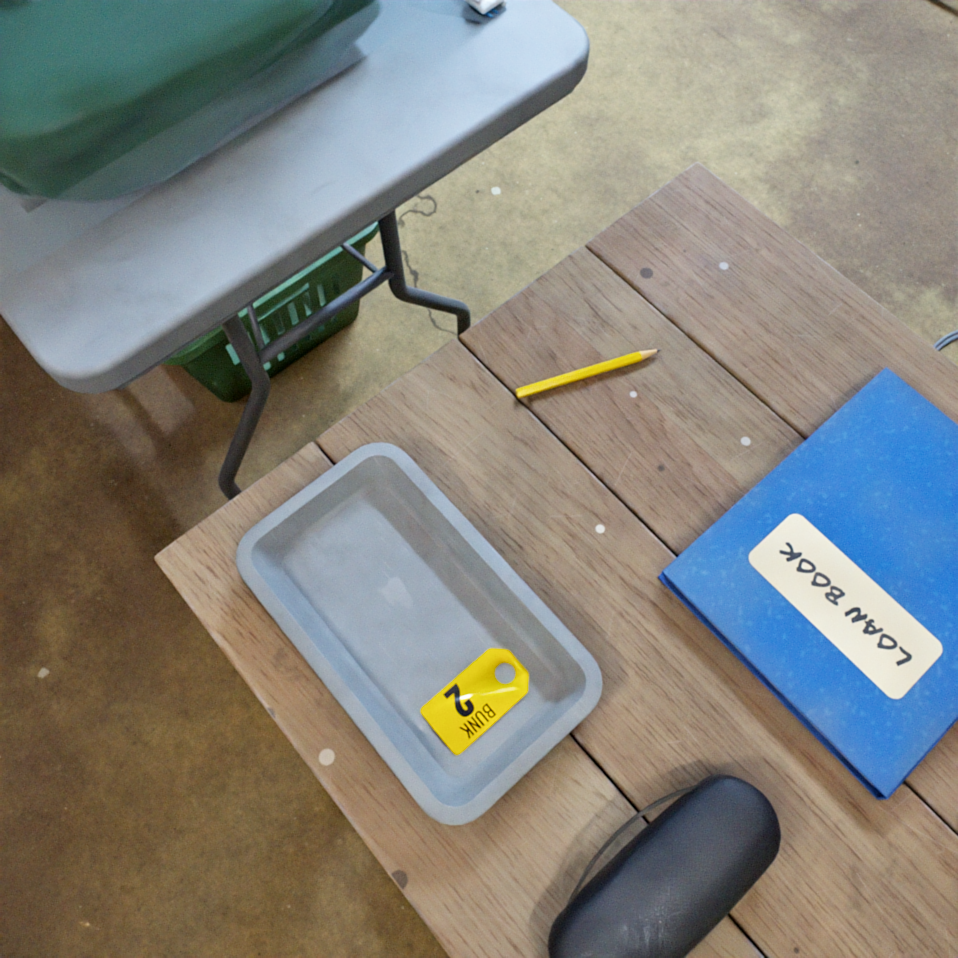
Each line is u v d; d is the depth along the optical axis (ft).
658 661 1.748
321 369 4.894
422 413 1.985
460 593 1.793
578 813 1.627
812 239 5.296
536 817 1.624
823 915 1.557
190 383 4.852
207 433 4.720
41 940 3.697
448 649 1.744
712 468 1.929
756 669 1.736
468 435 1.961
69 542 4.453
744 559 1.786
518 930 1.545
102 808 3.918
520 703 1.699
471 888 1.573
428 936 3.709
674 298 2.122
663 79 5.862
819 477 1.865
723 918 1.482
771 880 1.581
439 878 1.580
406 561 1.821
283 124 2.445
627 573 1.826
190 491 4.576
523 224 5.336
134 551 4.434
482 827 1.616
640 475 1.921
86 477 4.607
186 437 4.710
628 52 5.969
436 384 2.017
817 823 1.622
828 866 1.591
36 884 3.787
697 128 5.676
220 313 2.260
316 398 4.815
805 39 6.030
